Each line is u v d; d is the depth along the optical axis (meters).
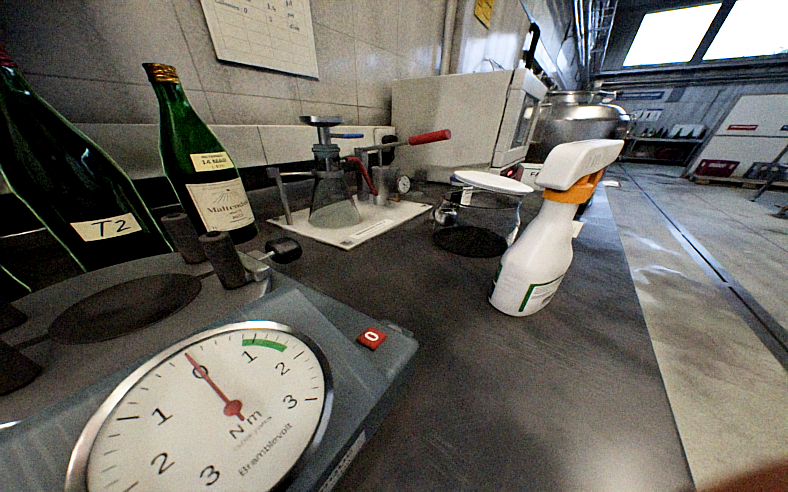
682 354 1.084
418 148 0.829
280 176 0.422
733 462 0.733
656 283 1.582
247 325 0.130
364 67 0.713
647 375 0.205
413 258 0.379
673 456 0.154
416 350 0.175
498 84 0.629
